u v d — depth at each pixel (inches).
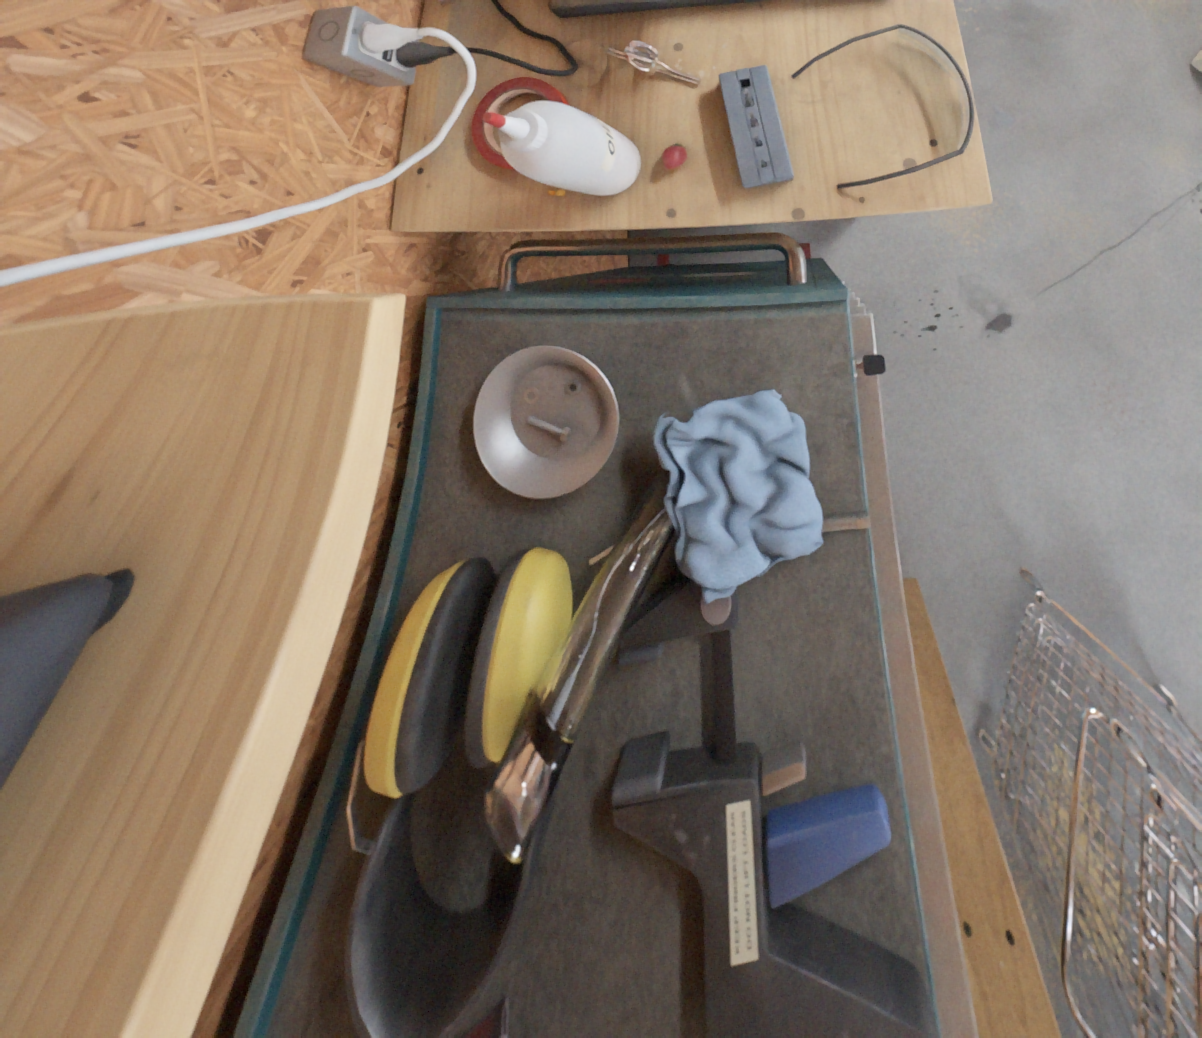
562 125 15.64
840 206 20.74
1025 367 47.13
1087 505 42.78
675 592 16.80
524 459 18.84
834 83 22.60
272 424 6.70
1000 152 55.06
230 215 15.13
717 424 18.15
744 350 20.44
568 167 15.86
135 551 6.38
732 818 15.23
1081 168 53.72
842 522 17.58
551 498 18.76
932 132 21.55
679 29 23.99
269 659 5.91
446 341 21.14
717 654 16.44
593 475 17.94
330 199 15.82
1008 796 34.73
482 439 18.66
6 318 11.40
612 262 48.86
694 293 22.00
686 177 21.56
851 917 15.31
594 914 15.68
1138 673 39.53
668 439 17.64
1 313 11.35
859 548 17.59
